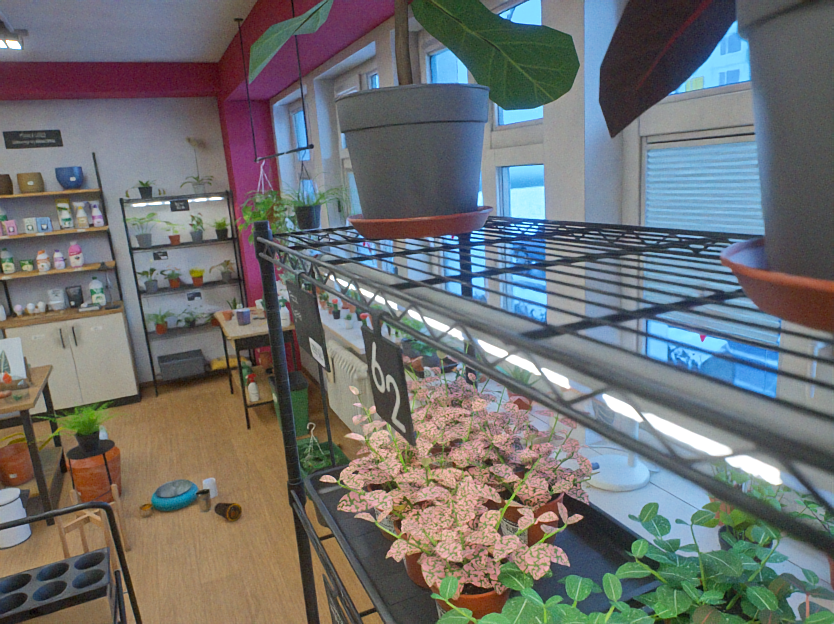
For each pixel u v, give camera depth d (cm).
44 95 486.4
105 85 490.8
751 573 52.2
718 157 156.0
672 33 34.4
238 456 424.7
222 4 355.4
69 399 519.1
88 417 324.7
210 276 591.2
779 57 22.6
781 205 24.4
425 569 51.8
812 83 21.4
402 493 63.7
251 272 567.3
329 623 259.7
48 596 198.0
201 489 358.5
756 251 31.2
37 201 520.7
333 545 314.4
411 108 60.1
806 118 22.0
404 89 59.6
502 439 65.3
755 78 24.9
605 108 38.8
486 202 259.6
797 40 21.5
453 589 47.8
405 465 70.2
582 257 46.6
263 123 546.2
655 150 174.3
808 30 21.0
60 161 521.9
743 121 146.2
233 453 430.0
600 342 23.9
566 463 189.4
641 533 151.8
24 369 362.4
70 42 418.2
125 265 558.4
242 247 567.0
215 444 447.1
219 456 426.8
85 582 202.4
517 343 25.2
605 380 20.5
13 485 360.2
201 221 561.4
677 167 168.6
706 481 17.3
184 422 493.1
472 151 64.9
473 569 54.9
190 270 560.3
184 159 561.6
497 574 54.1
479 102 63.5
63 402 517.6
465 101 61.7
